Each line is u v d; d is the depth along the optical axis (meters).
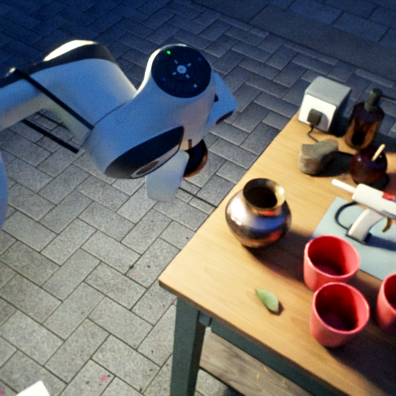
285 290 1.165
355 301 1.073
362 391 1.033
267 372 1.648
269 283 1.174
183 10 3.343
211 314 1.131
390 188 1.379
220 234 1.251
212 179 2.446
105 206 2.311
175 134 0.650
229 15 3.340
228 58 3.051
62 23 3.170
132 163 0.637
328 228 1.279
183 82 0.611
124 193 2.367
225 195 2.396
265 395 1.602
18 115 0.613
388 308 1.050
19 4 3.266
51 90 0.633
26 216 2.249
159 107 0.616
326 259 1.194
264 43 3.169
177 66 0.617
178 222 2.282
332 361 1.068
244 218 1.148
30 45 3.019
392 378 1.054
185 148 0.770
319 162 1.361
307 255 1.111
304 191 1.355
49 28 3.128
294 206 1.321
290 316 1.126
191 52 0.626
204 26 3.244
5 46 2.990
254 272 1.190
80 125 0.642
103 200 2.327
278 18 3.352
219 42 3.146
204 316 1.233
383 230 1.207
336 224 1.288
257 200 1.258
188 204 2.349
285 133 1.490
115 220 2.260
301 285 1.176
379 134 1.510
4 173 0.525
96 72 0.642
